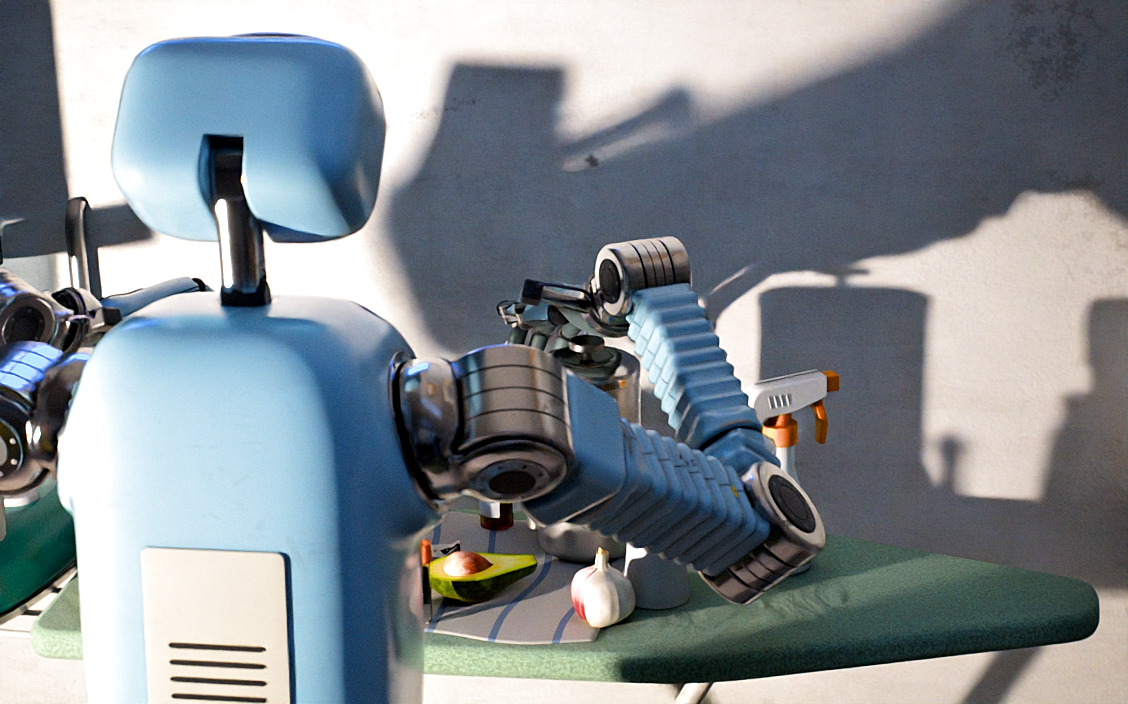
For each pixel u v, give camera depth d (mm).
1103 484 2644
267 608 1873
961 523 2683
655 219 2633
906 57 2539
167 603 1887
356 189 1888
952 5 2515
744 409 2228
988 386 2631
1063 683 2720
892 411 2656
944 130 2556
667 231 2635
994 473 2659
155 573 1883
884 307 2623
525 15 2589
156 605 1889
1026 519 2669
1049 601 2364
